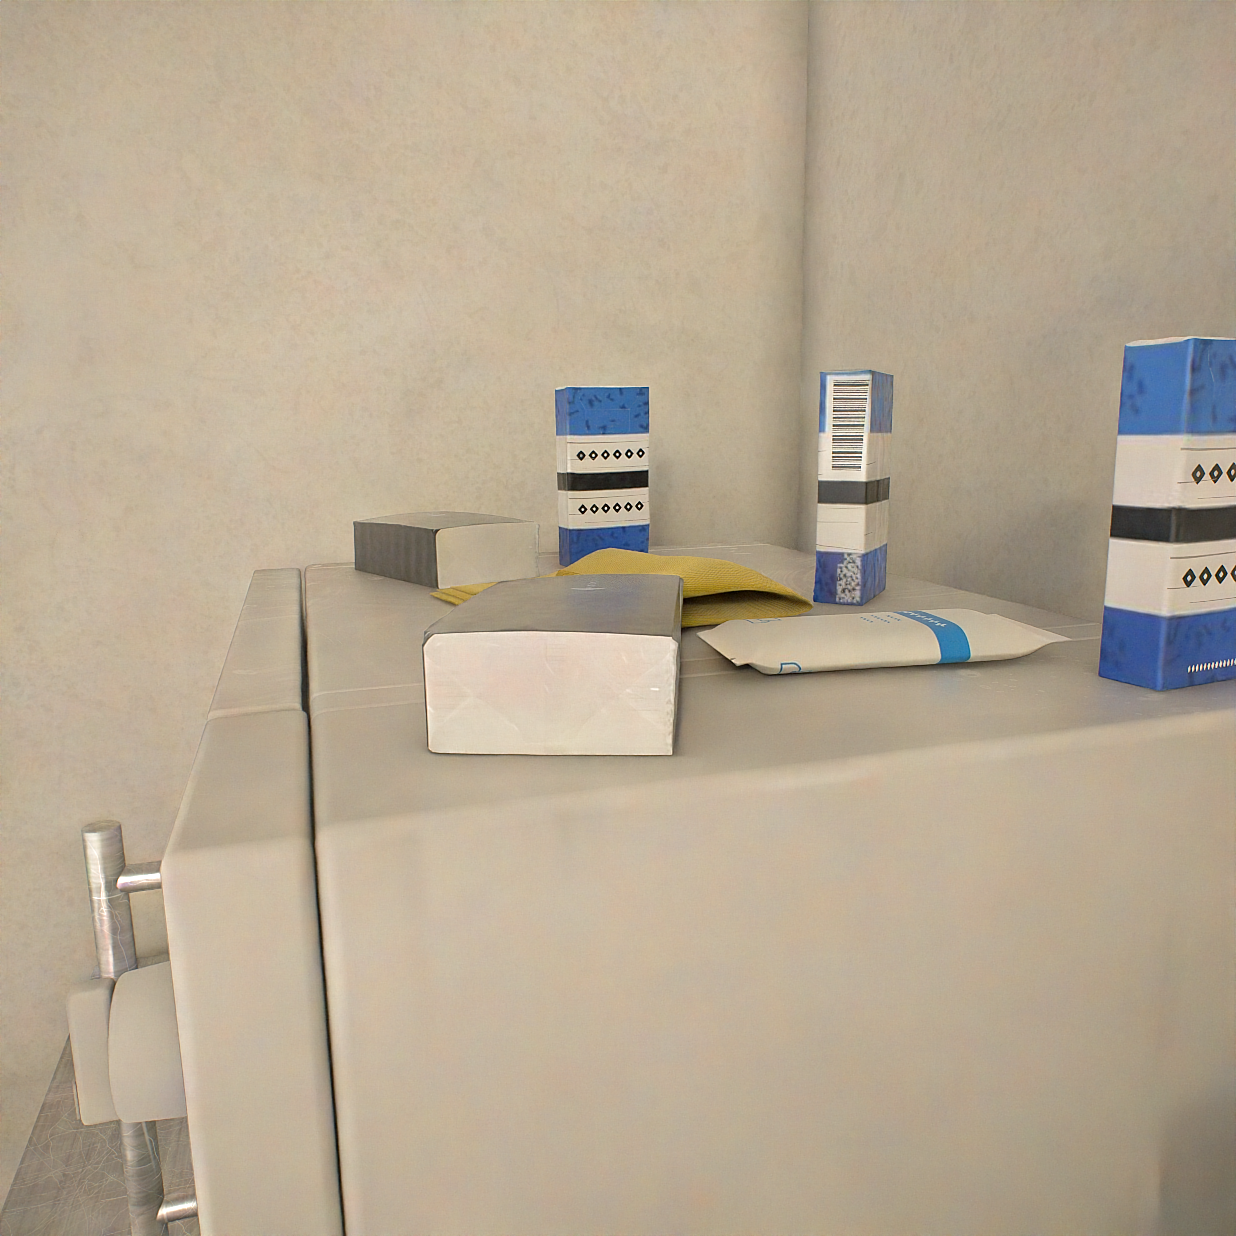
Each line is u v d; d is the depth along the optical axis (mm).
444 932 224
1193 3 443
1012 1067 286
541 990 235
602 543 604
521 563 562
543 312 738
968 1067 281
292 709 318
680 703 306
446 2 681
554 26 705
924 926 267
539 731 258
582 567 530
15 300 634
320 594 519
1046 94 531
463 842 222
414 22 677
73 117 626
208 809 230
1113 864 284
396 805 226
